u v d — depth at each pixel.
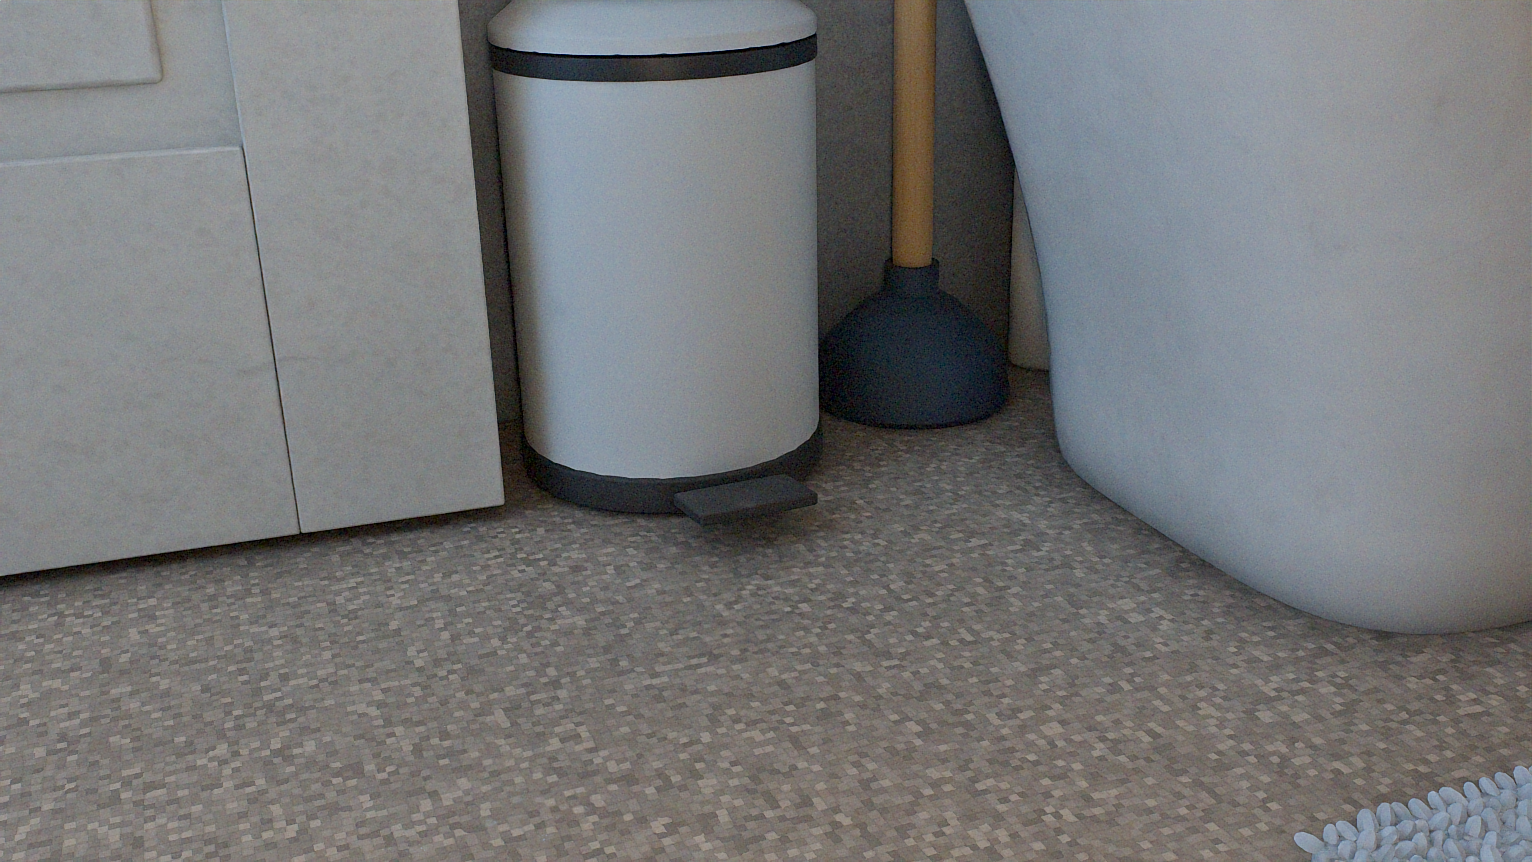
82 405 0.716
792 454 0.821
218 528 0.756
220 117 0.698
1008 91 0.741
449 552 0.766
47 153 0.681
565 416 0.796
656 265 0.748
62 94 0.675
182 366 0.724
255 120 0.696
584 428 0.791
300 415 0.749
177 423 0.732
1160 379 0.724
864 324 0.929
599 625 0.691
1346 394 0.627
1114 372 0.763
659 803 0.562
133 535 0.745
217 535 0.757
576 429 0.794
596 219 0.744
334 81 0.700
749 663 0.656
